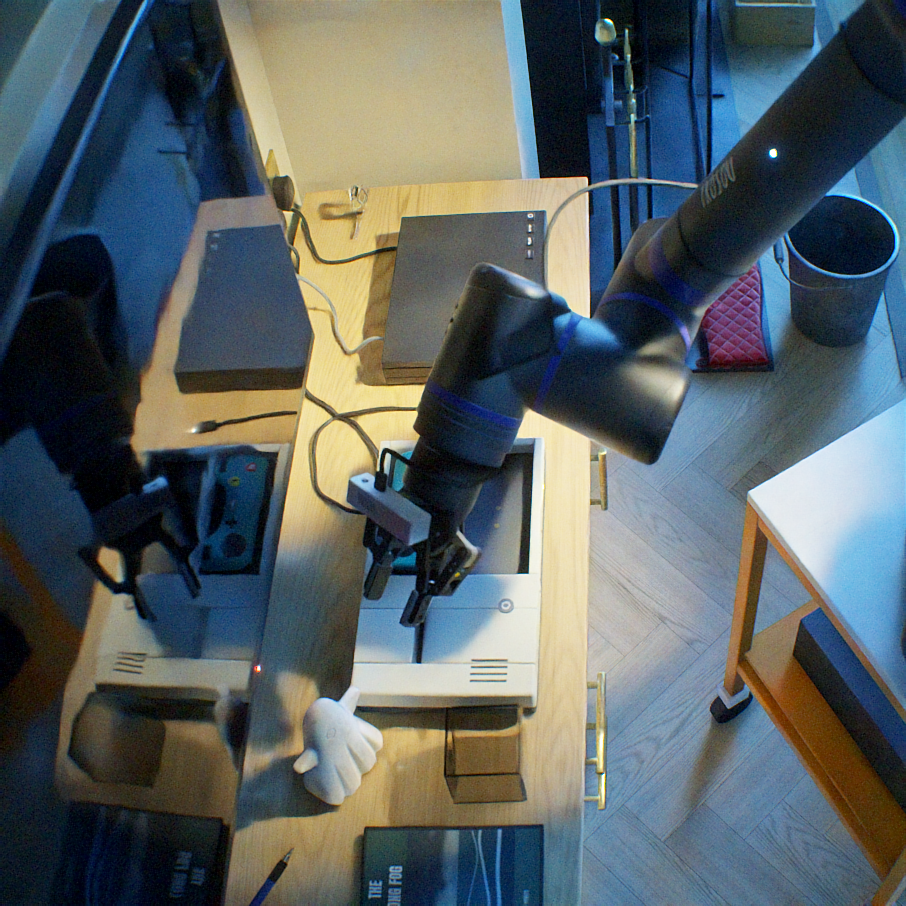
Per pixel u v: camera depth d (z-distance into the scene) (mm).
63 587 753
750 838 1768
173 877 909
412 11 1622
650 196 2396
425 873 1201
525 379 1123
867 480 1420
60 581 749
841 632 1342
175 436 964
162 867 888
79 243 783
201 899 967
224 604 1072
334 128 1799
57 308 751
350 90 1740
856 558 1360
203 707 1005
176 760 936
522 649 1298
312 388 1622
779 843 1755
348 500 1168
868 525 1383
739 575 1575
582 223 1742
